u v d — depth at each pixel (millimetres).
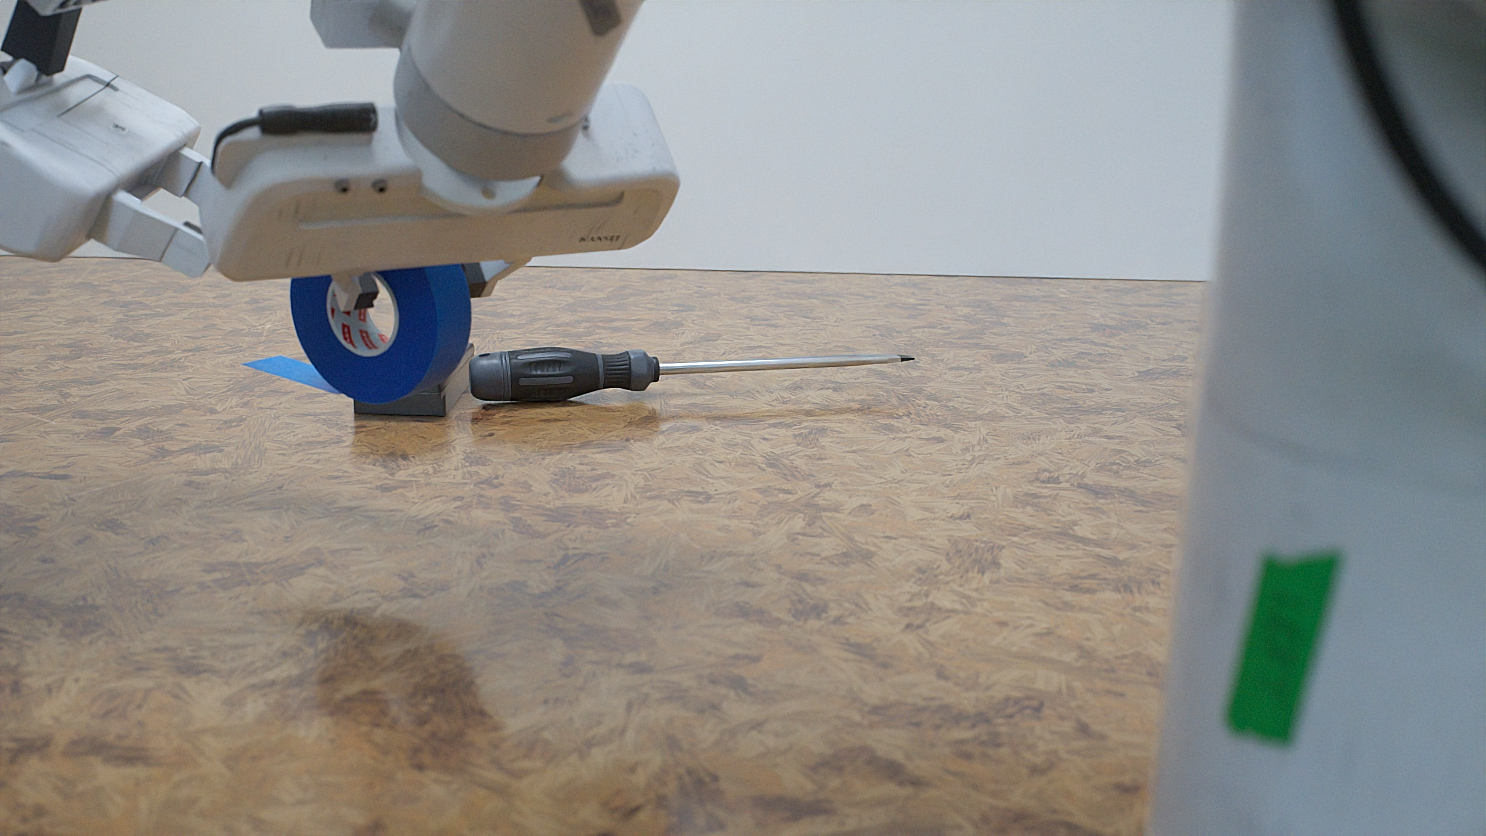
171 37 1351
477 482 787
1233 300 254
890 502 771
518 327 1153
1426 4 222
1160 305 1297
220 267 597
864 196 1393
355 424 886
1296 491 241
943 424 915
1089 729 534
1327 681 242
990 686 566
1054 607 641
